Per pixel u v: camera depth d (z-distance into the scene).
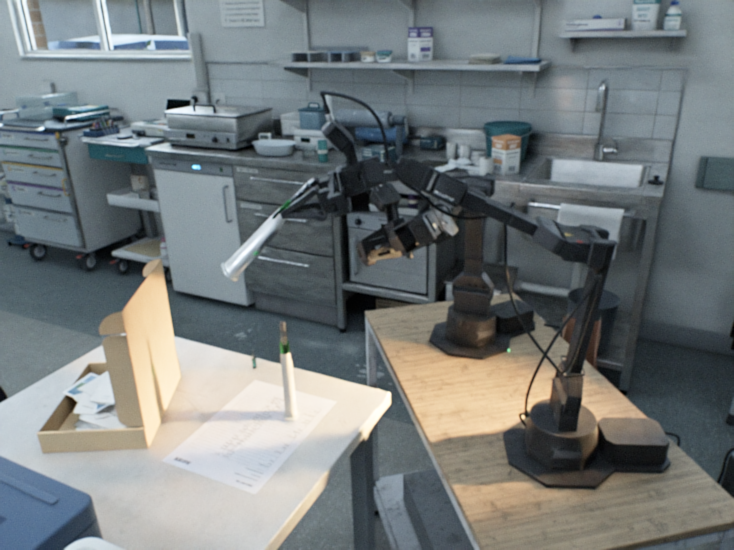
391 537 1.800
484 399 1.353
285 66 3.148
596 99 2.799
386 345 1.583
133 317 1.103
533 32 2.796
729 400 2.605
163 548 0.944
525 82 2.910
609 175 2.798
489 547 0.980
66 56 4.155
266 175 3.069
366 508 1.387
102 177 4.035
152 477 1.091
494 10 2.853
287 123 3.382
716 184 2.690
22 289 3.873
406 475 1.869
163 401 1.264
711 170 2.679
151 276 1.209
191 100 3.737
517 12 2.812
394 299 3.255
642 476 1.119
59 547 0.828
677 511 1.040
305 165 2.924
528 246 3.205
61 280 3.992
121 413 1.134
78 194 3.892
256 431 1.203
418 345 1.579
